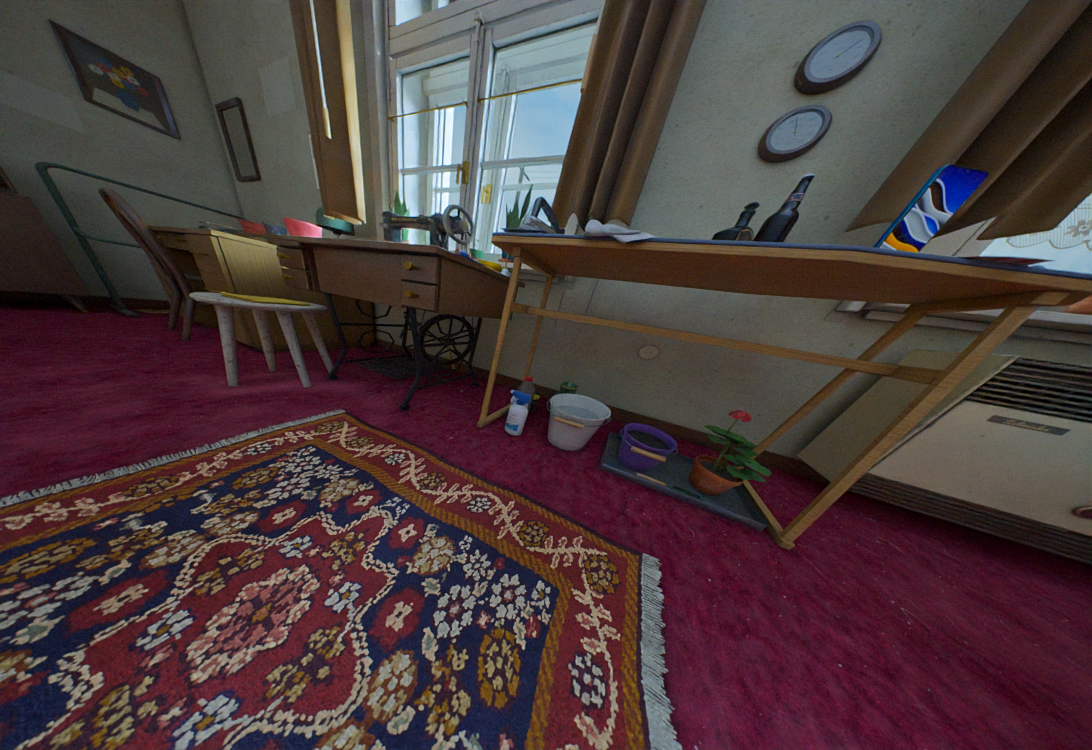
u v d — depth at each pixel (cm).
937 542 64.8
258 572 33.3
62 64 121.8
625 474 68.4
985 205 43.4
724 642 34.8
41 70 118.8
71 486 40.9
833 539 59.3
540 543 44.6
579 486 62.6
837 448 71.1
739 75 63.6
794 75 60.0
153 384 75.8
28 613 26.2
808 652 35.4
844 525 65.2
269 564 34.4
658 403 102.1
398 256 64.3
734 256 41.1
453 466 60.9
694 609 38.5
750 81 63.2
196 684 23.8
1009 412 49.3
